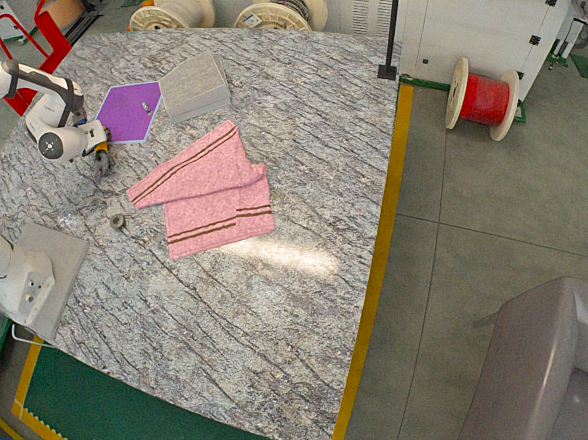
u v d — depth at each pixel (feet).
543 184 5.334
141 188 3.182
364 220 2.788
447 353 4.426
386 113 3.244
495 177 5.514
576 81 6.314
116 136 3.544
